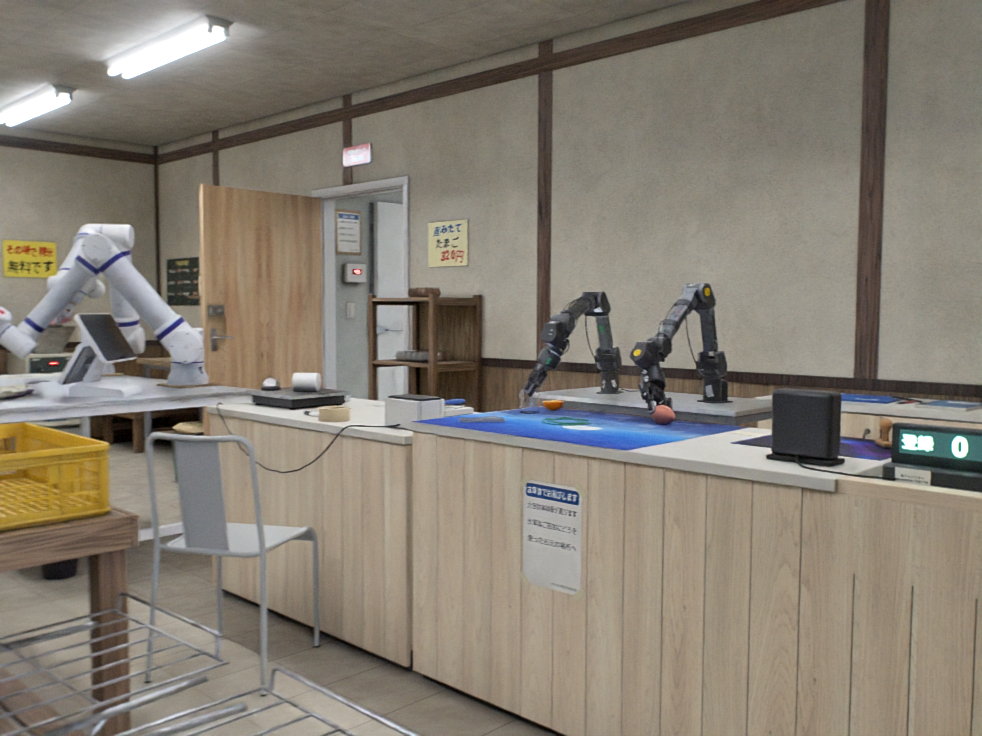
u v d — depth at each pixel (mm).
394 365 5690
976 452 1802
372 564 3064
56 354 7233
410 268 5872
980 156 3495
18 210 7438
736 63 4195
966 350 3562
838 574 1930
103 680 1934
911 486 1833
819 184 3946
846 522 1912
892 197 3733
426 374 5793
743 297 4225
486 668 2699
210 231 5874
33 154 7499
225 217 5950
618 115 4672
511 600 2613
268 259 6212
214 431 3776
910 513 1819
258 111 6788
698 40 4327
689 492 2178
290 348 6382
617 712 2362
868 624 1889
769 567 2041
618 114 4672
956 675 1773
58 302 4320
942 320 3619
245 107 6655
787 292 4072
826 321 3952
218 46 5114
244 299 6086
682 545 2199
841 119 3865
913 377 3707
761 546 2052
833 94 3884
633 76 4596
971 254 3534
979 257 3514
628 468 2301
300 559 3369
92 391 3974
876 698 1885
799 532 1987
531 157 5101
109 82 5935
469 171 5452
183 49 4964
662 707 2262
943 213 3598
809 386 4014
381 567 3030
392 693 2830
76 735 2105
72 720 2635
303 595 3366
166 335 4316
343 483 3158
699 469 2142
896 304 3741
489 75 5292
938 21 3578
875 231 3783
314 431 3267
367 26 4744
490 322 5387
